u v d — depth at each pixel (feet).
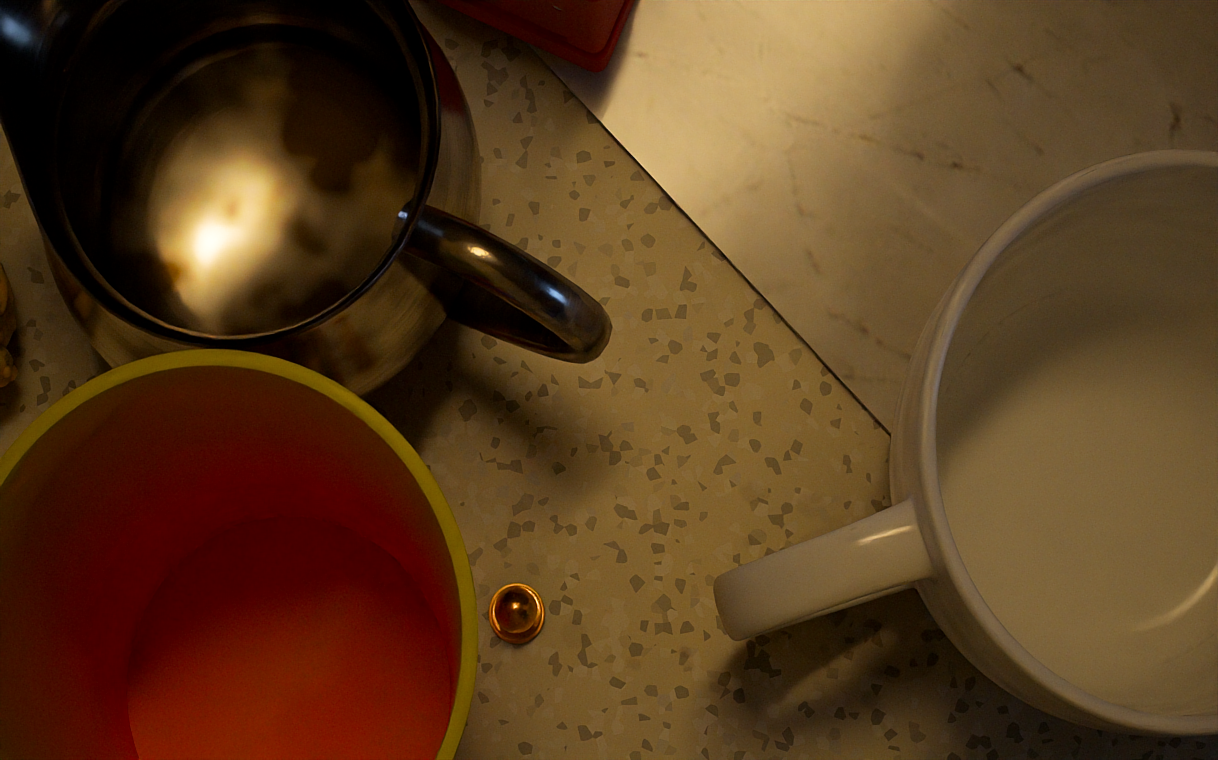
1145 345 1.972
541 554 1.986
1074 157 2.011
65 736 1.772
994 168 2.010
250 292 1.973
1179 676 1.926
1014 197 2.007
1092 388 1.969
